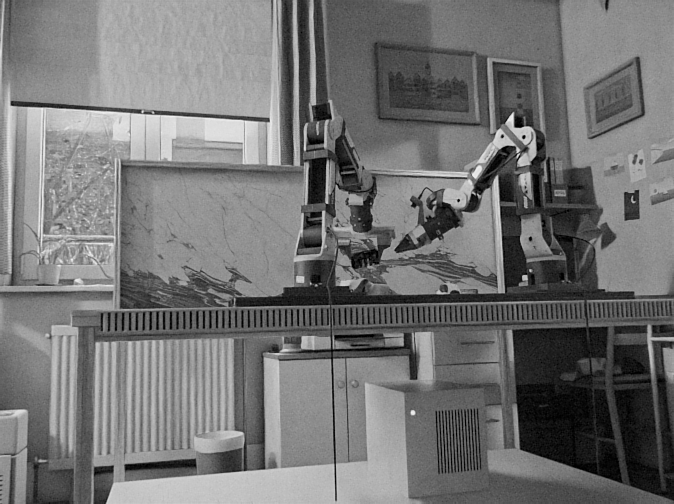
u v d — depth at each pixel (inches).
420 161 132.26
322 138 58.01
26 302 108.05
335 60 129.78
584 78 138.54
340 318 50.60
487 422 101.73
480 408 71.44
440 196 69.73
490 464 83.18
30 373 106.85
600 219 133.31
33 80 112.17
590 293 58.65
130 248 84.65
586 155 137.75
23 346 107.07
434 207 70.60
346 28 131.39
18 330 107.17
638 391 120.06
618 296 59.44
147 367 107.54
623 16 127.08
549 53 144.88
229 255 87.94
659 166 117.79
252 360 117.42
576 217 140.91
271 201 90.46
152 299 84.55
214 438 105.88
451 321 53.08
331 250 55.83
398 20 135.04
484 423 71.33
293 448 101.21
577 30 140.93
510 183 131.94
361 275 92.54
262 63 124.58
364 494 70.06
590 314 56.59
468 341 104.29
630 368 113.53
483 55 139.87
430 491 68.71
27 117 116.88
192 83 120.07
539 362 130.51
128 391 106.34
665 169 116.40
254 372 117.24
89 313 46.77
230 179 89.33
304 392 102.84
